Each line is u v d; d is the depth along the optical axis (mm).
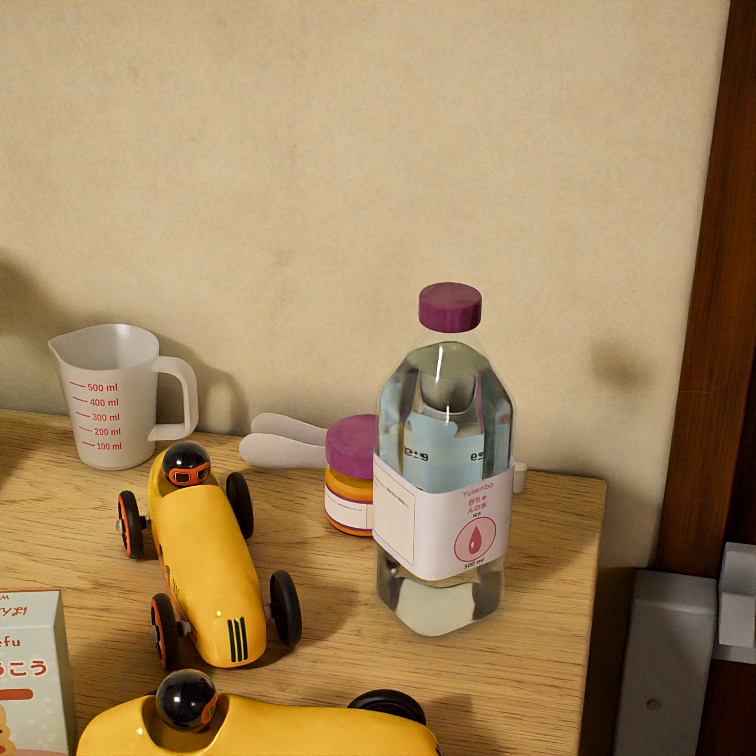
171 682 676
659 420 965
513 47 862
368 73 888
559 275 928
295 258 961
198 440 1025
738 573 979
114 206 969
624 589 1037
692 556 1003
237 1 883
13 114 951
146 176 954
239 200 948
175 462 855
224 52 901
